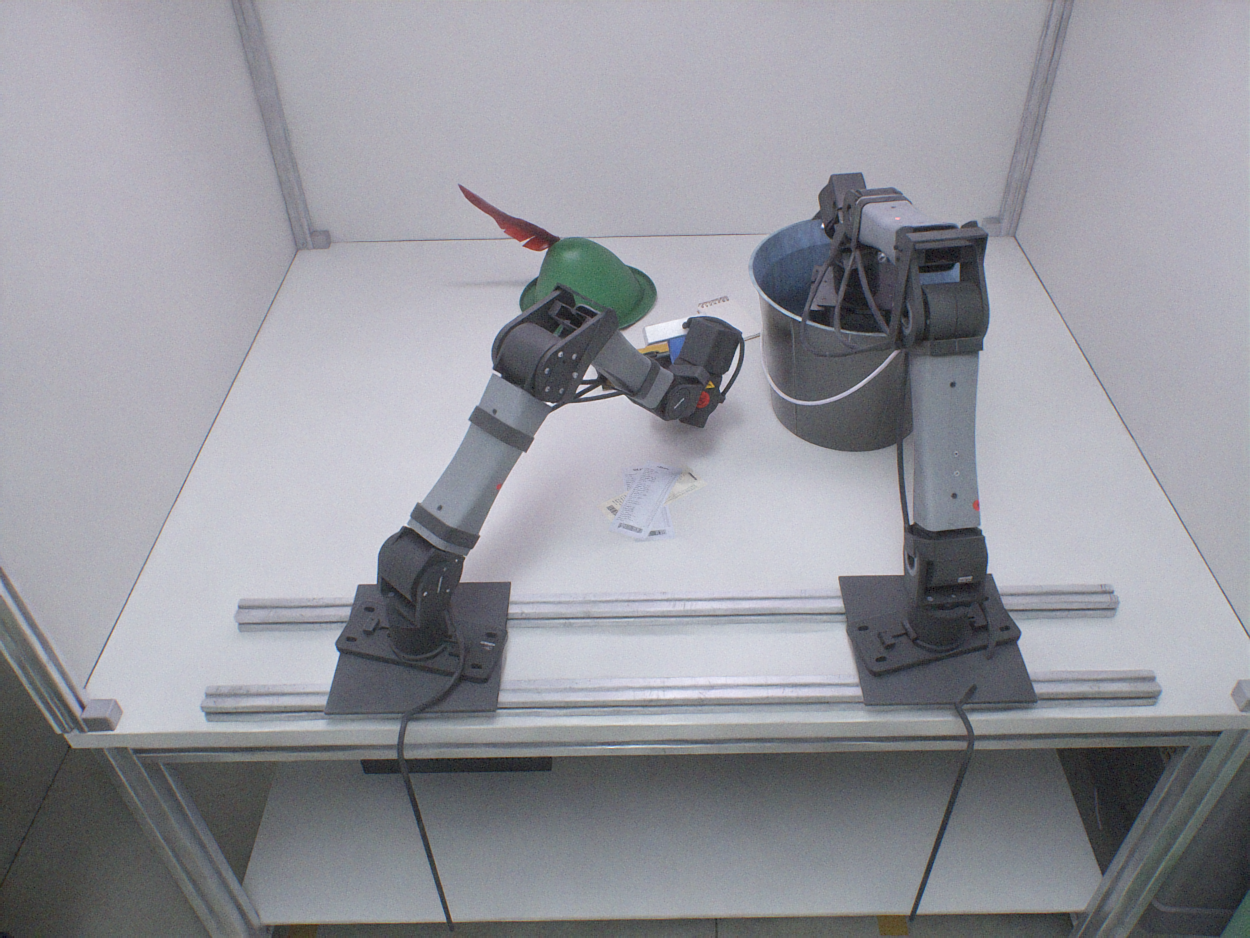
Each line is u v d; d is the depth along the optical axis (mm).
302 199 1920
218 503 1431
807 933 1782
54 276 1149
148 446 1361
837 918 1801
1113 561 1319
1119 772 1880
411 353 1700
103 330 1252
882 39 1746
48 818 1974
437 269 1906
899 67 1778
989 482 1437
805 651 1217
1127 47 1500
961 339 1046
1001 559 1325
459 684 1145
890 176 1911
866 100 1816
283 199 1896
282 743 1163
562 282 1703
